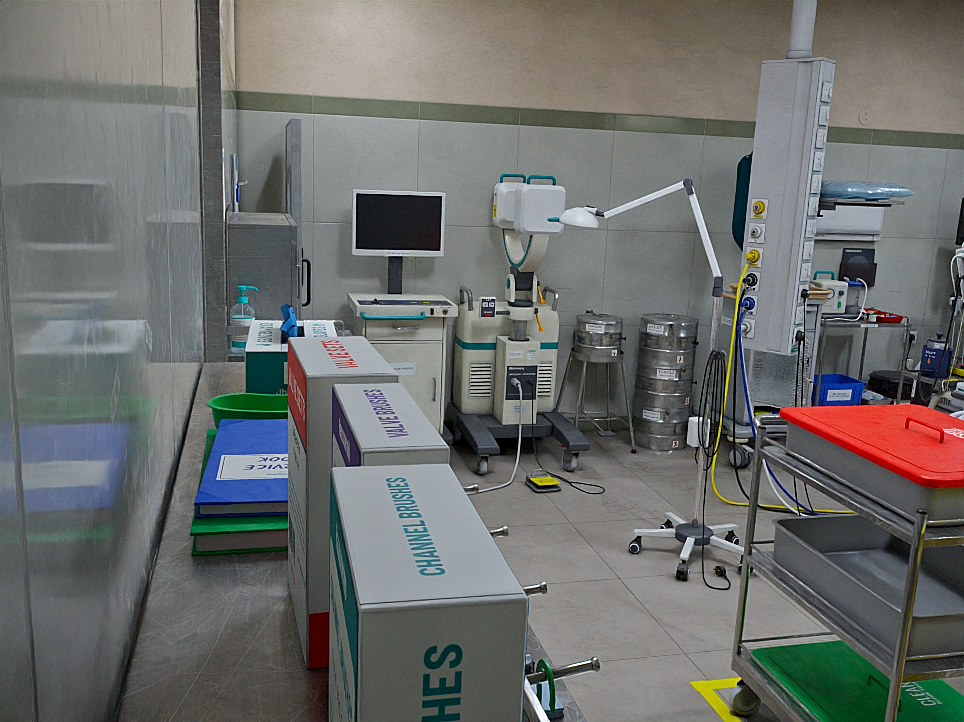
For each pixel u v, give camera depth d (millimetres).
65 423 396
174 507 822
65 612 392
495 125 5282
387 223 5003
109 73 529
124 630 565
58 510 380
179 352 1001
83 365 439
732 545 3842
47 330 364
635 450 5428
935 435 2403
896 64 5818
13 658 308
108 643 504
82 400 436
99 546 478
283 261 2730
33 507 338
